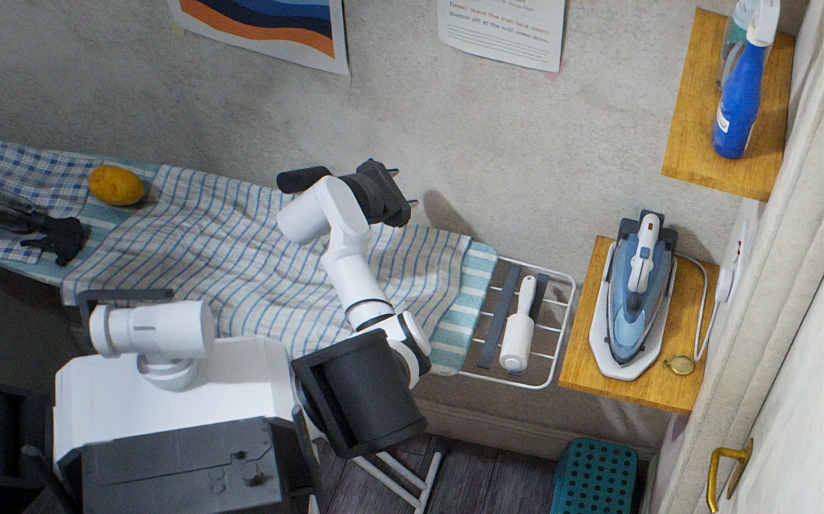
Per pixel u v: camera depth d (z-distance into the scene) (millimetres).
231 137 1779
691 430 1636
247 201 1767
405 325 1421
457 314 1742
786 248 1223
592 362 1706
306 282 1700
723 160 1266
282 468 1135
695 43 1395
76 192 1688
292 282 1693
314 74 1637
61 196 1676
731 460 1652
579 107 1633
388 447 1179
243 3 1531
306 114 1713
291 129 1747
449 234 1836
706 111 1315
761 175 1268
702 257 1907
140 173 1746
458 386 2394
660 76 1562
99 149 1844
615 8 1468
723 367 1458
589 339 1719
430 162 1776
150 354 1035
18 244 1602
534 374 2313
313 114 1711
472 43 1539
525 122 1673
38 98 1752
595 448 2393
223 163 1838
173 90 1701
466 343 1712
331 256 1442
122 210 1692
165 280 1633
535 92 1617
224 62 1637
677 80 1565
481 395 2416
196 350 1026
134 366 1091
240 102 1707
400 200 1625
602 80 1581
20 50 1665
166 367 1051
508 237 1921
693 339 1792
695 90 1334
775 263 1249
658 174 1738
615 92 1598
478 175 1790
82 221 1659
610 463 2379
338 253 1436
